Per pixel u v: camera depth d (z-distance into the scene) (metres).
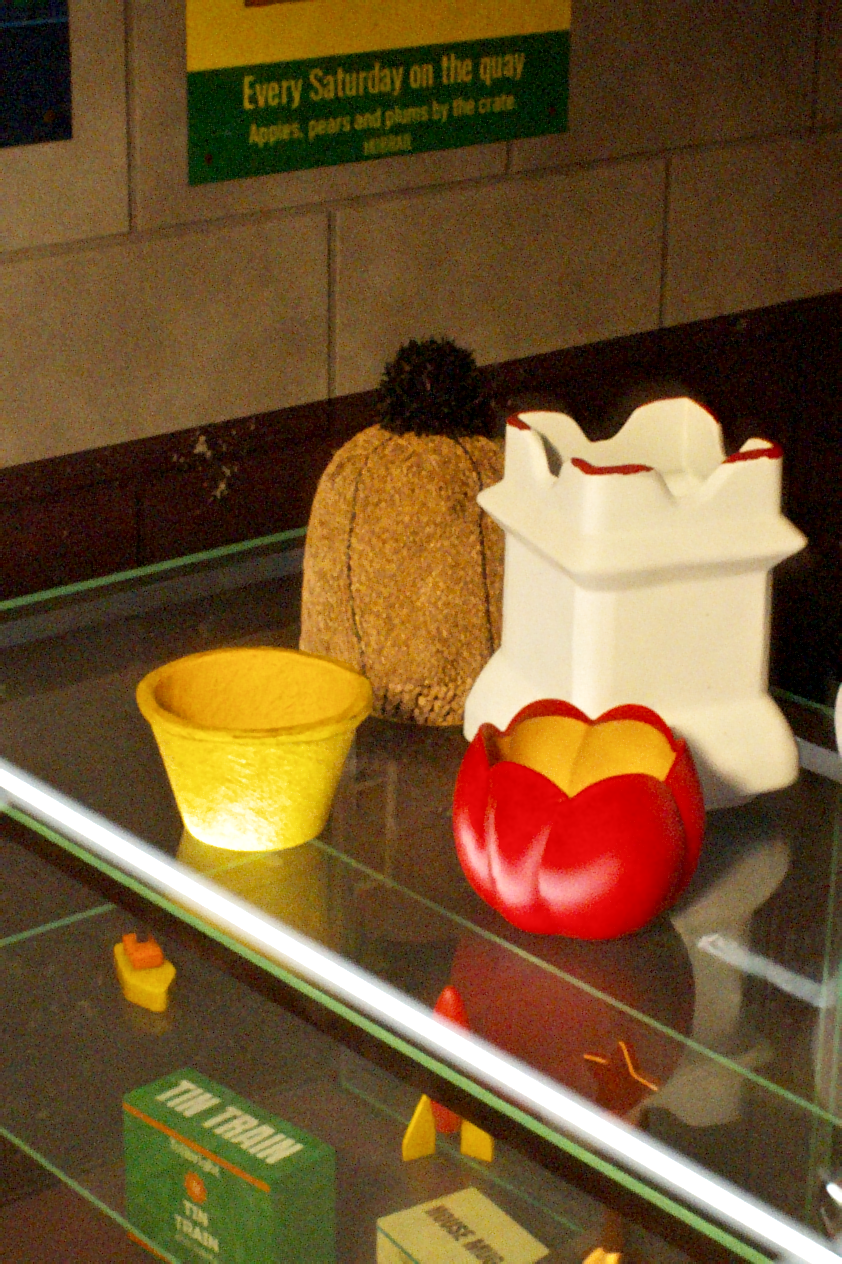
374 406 2.358
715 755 1.721
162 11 2.097
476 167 2.358
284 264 2.248
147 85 2.107
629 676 1.694
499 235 2.398
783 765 1.741
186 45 2.121
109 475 2.190
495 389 2.448
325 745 1.663
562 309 2.476
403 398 1.877
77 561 2.193
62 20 2.039
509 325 2.437
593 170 2.452
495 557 1.861
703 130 2.532
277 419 2.289
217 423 2.248
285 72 2.191
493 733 1.619
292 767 1.658
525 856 1.545
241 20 2.148
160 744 1.687
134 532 2.223
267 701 1.767
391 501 1.850
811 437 2.763
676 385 2.606
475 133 2.345
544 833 1.540
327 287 2.285
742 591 1.705
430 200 2.334
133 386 2.180
